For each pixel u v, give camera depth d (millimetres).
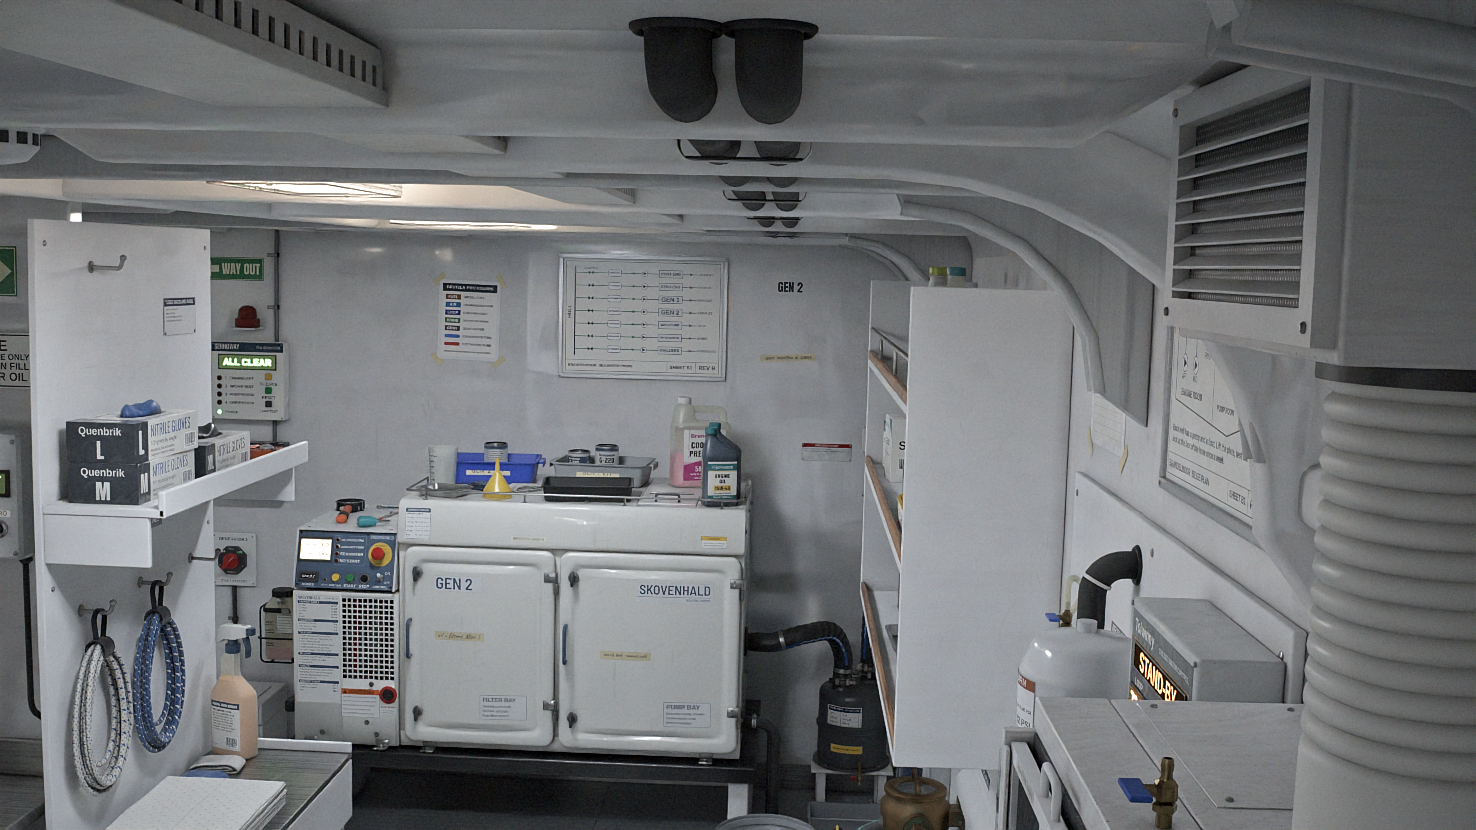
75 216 2513
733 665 4214
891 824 3543
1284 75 706
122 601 2666
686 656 4215
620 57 807
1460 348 654
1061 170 1143
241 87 733
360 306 4908
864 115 814
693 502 4318
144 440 2411
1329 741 739
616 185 1481
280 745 3122
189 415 2579
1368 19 418
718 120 819
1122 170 1141
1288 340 692
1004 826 1191
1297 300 711
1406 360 656
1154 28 712
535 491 4463
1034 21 703
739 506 4278
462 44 801
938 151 1145
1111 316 1819
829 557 4923
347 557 4282
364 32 775
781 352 4860
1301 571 1169
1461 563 690
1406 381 691
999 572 2379
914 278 4539
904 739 2415
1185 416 1631
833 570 4927
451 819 4648
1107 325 1821
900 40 763
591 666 4235
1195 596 1542
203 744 3059
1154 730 1114
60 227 2397
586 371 4890
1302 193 710
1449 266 650
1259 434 1164
